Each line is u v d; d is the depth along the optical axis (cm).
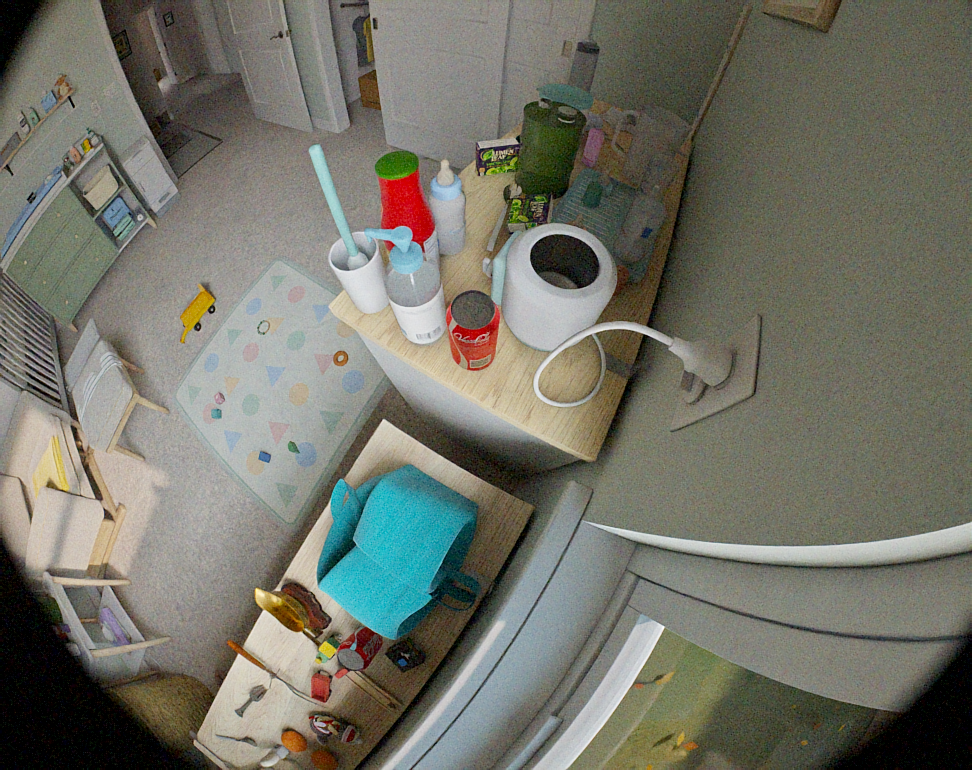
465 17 122.1
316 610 39.9
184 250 153.6
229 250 157.3
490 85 148.6
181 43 300.4
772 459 13.0
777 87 29.9
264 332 133.0
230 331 131.3
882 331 8.8
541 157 57.0
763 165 30.0
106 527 51.0
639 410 39.8
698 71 98.1
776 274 20.9
